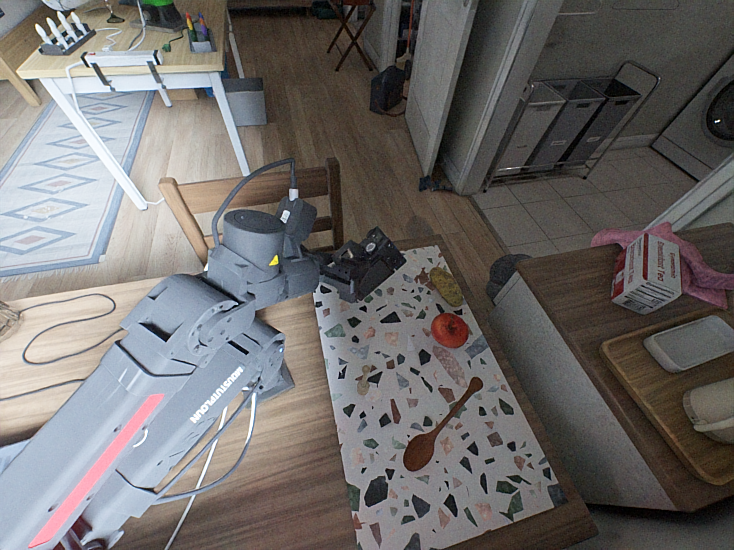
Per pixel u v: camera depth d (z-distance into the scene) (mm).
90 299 572
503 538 401
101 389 238
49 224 1645
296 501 411
